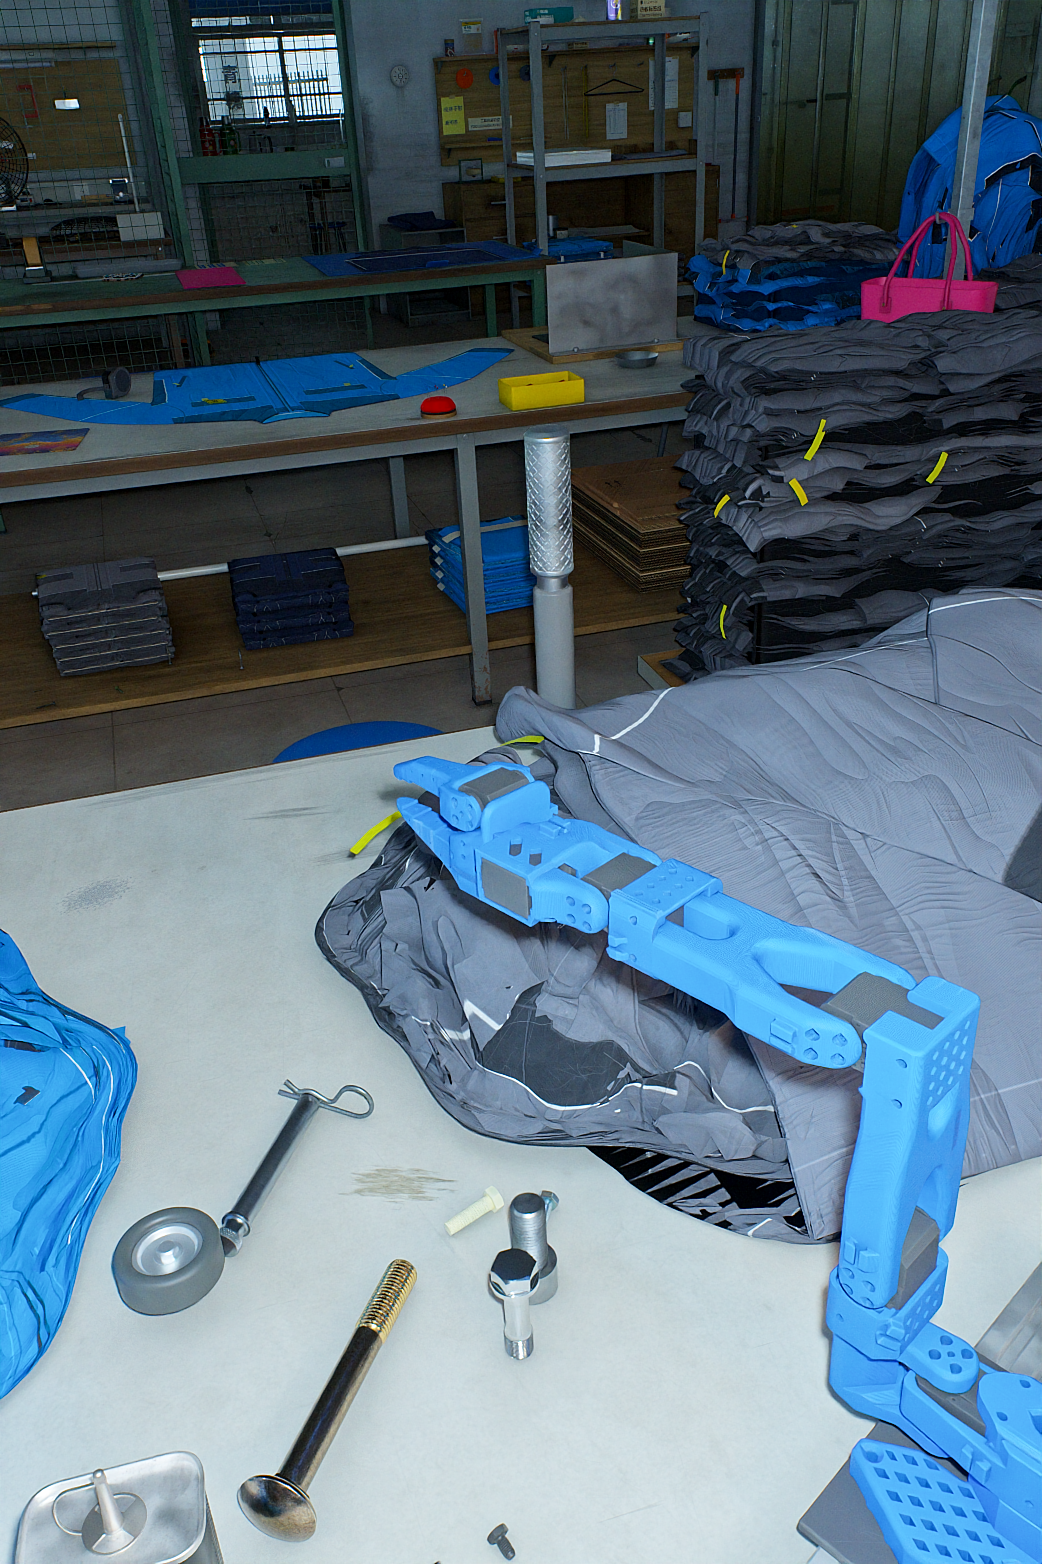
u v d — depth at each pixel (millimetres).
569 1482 643
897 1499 577
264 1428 678
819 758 949
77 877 1176
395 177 8492
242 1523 635
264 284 4473
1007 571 2648
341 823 1238
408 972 920
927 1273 571
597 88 8569
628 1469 648
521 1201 719
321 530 4472
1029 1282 697
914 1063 487
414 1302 742
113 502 4927
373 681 3286
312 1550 621
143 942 1078
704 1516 625
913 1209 531
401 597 3364
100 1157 845
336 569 3174
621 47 8344
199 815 1267
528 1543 618
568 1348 710
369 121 8302
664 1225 782
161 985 1024
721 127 8949
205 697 3252
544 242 5027
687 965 559
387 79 8226
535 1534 622
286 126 11146
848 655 1109
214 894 1138
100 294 4438
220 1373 709
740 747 978
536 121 4824
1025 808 908
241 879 1158
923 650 1077
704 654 2734
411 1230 789
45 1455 673
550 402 2810
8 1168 800
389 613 3264
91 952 1069
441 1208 803
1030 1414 547
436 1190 816
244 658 3047
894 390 2381
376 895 1045
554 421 2811
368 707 3147
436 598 3343
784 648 2590
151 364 7548
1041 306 3265
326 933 1040
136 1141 870
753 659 2580
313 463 2743
